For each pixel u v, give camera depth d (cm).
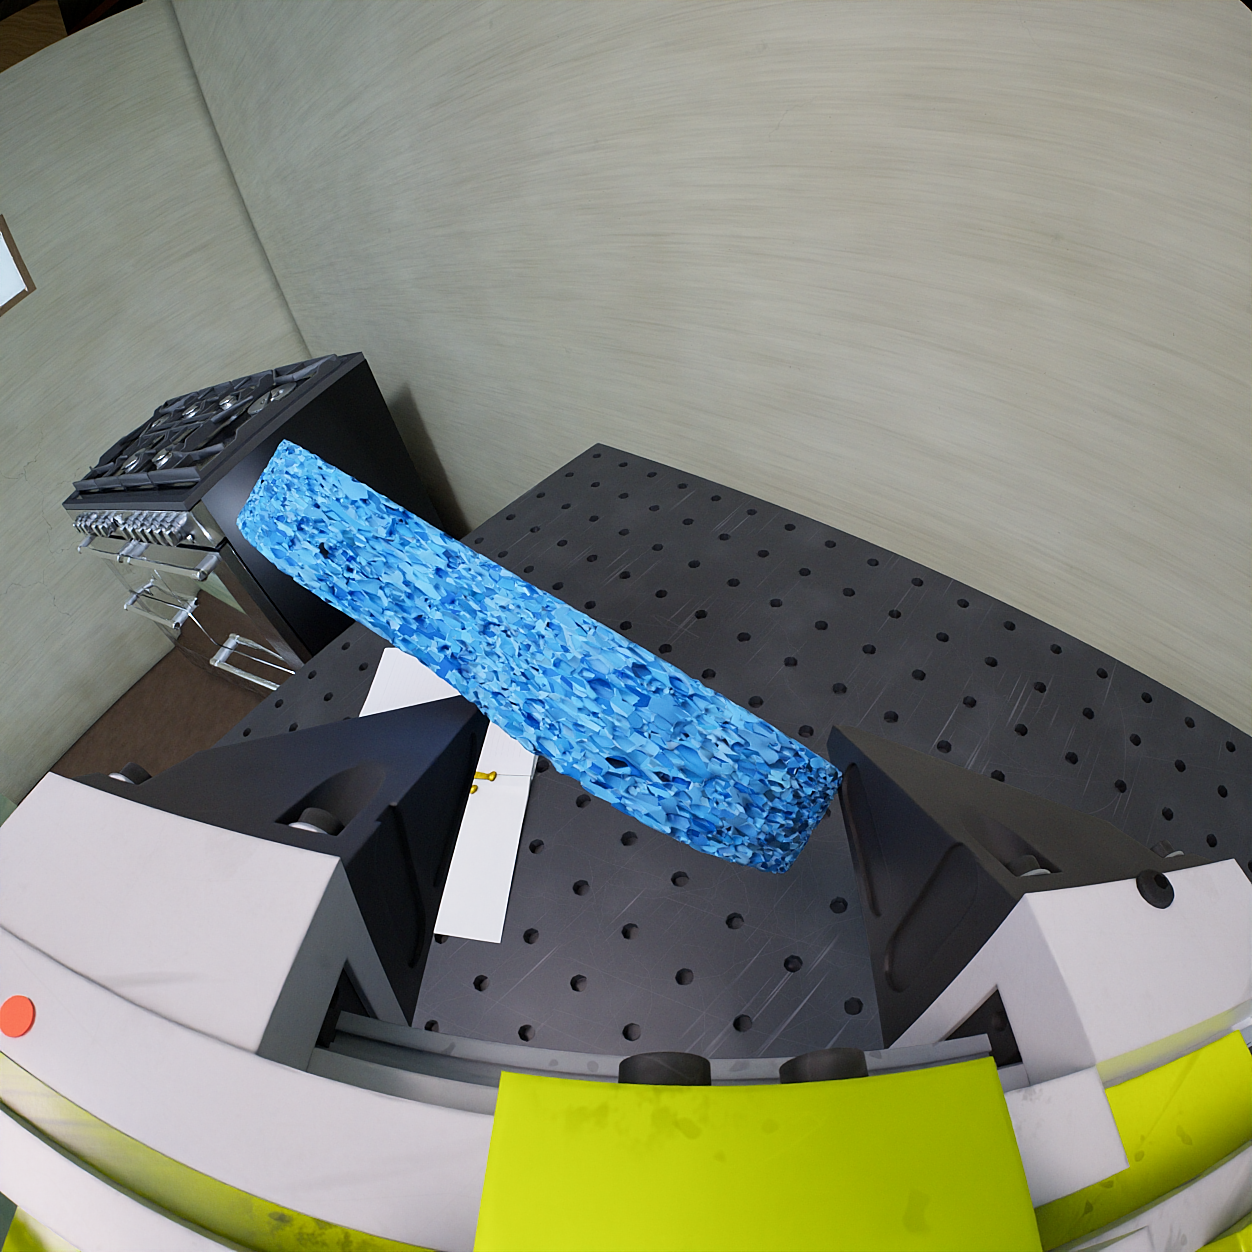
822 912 37.4
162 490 109.7
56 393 143.3
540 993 37.3
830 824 41.6
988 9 24.8
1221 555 41.0
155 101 112.5
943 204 42.8
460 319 118.9
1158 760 36.7
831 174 48.5
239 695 191.4
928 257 48.1
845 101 41.0
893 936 7.5
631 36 48.0
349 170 105.1
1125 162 27.1
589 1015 35.8
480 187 84.7
